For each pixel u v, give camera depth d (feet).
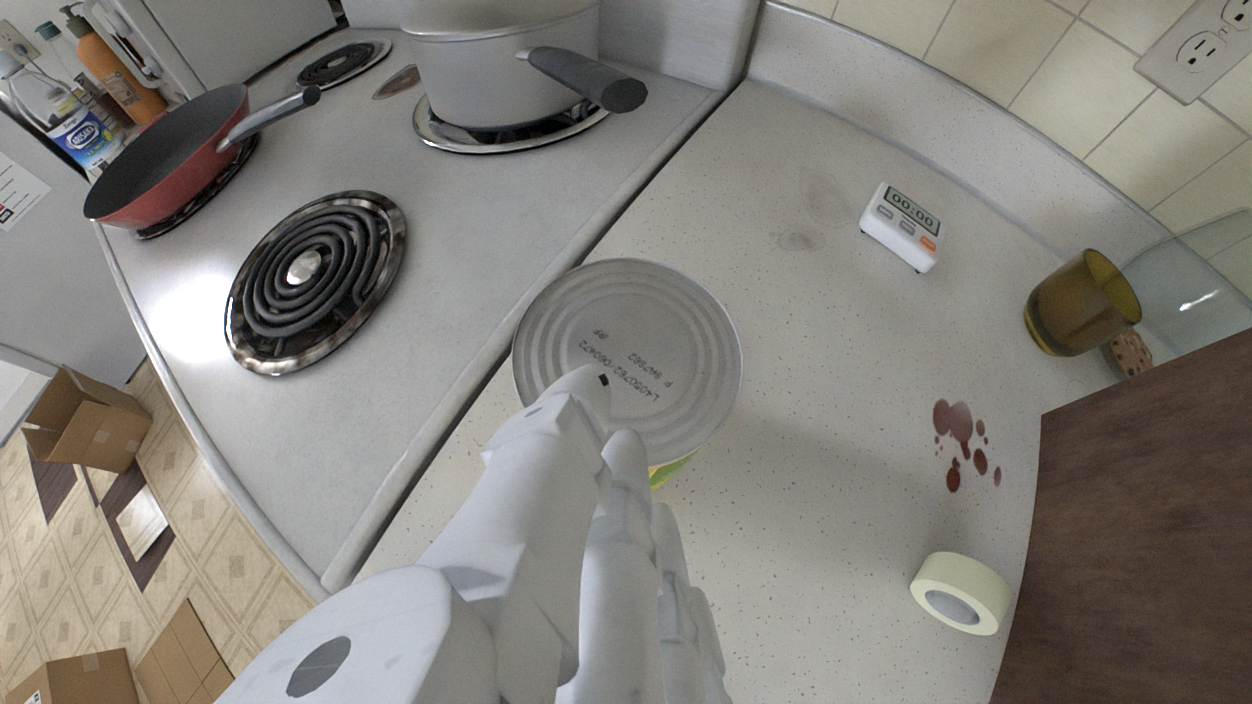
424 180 1.012
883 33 0.944
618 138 1.098
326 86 1.316
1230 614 0.201
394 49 1.496
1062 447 0.629
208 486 3.218
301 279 0.818
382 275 0.838
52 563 2.441
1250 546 0.210
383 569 0.593
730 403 0.403
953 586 0.462
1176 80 0.470
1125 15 0.471
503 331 0.795
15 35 1.268
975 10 0.715
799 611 0.583
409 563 0.602
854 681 0.518
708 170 1.045
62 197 2.204
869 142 1.200
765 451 0.712
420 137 1.077
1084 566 0.443
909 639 0.544
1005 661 0.489
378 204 0.944
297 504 0.627
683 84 1.277
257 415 0.699
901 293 0.890
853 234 0.969
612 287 0.459
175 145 1.132
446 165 1.040
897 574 0.602
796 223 0.971
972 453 0.706
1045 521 0.587
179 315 0.808
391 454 0.686
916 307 0.874
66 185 2.198
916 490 0.674
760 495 0.677
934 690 0.492
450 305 0.830
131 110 1.336
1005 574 0.581
